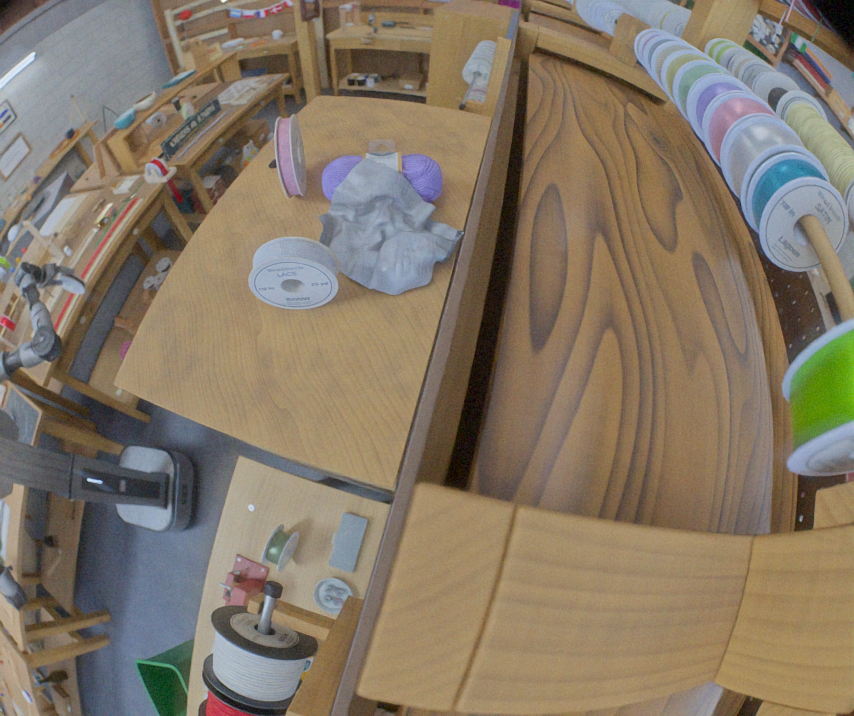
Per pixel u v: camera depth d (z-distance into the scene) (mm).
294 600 734
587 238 237
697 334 215
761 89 136
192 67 1274
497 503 119
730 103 114
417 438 125
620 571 109
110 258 1103
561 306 213
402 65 2757
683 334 214
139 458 1417
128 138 1330
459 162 515
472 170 509
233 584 682
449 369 216
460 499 118
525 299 213
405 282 401
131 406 1557
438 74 1103
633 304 218
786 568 76
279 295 373
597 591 107
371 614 103
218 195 1860
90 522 1481
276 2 1909
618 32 319
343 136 535
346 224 427
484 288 237
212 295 411
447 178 498
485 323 1565
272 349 388
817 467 84
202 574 1481
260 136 2083
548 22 618
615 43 343
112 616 1287
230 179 1946
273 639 320
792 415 97
